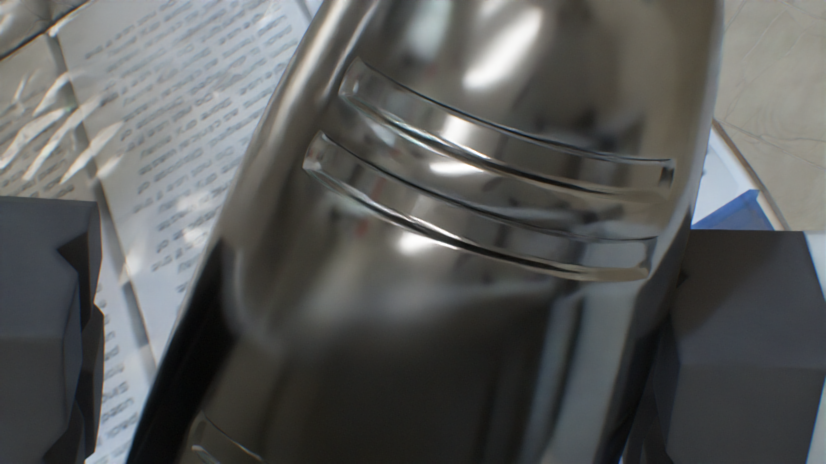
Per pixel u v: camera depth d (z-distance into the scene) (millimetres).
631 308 110
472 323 106
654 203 108
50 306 115
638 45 105
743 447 117
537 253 106
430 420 108
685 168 110
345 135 107
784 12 293
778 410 116
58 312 114
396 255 106
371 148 106
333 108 108
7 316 114
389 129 106
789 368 114
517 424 109
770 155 310
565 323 108
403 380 107
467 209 105
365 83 107
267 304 110
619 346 111
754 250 124
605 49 104
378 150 106
